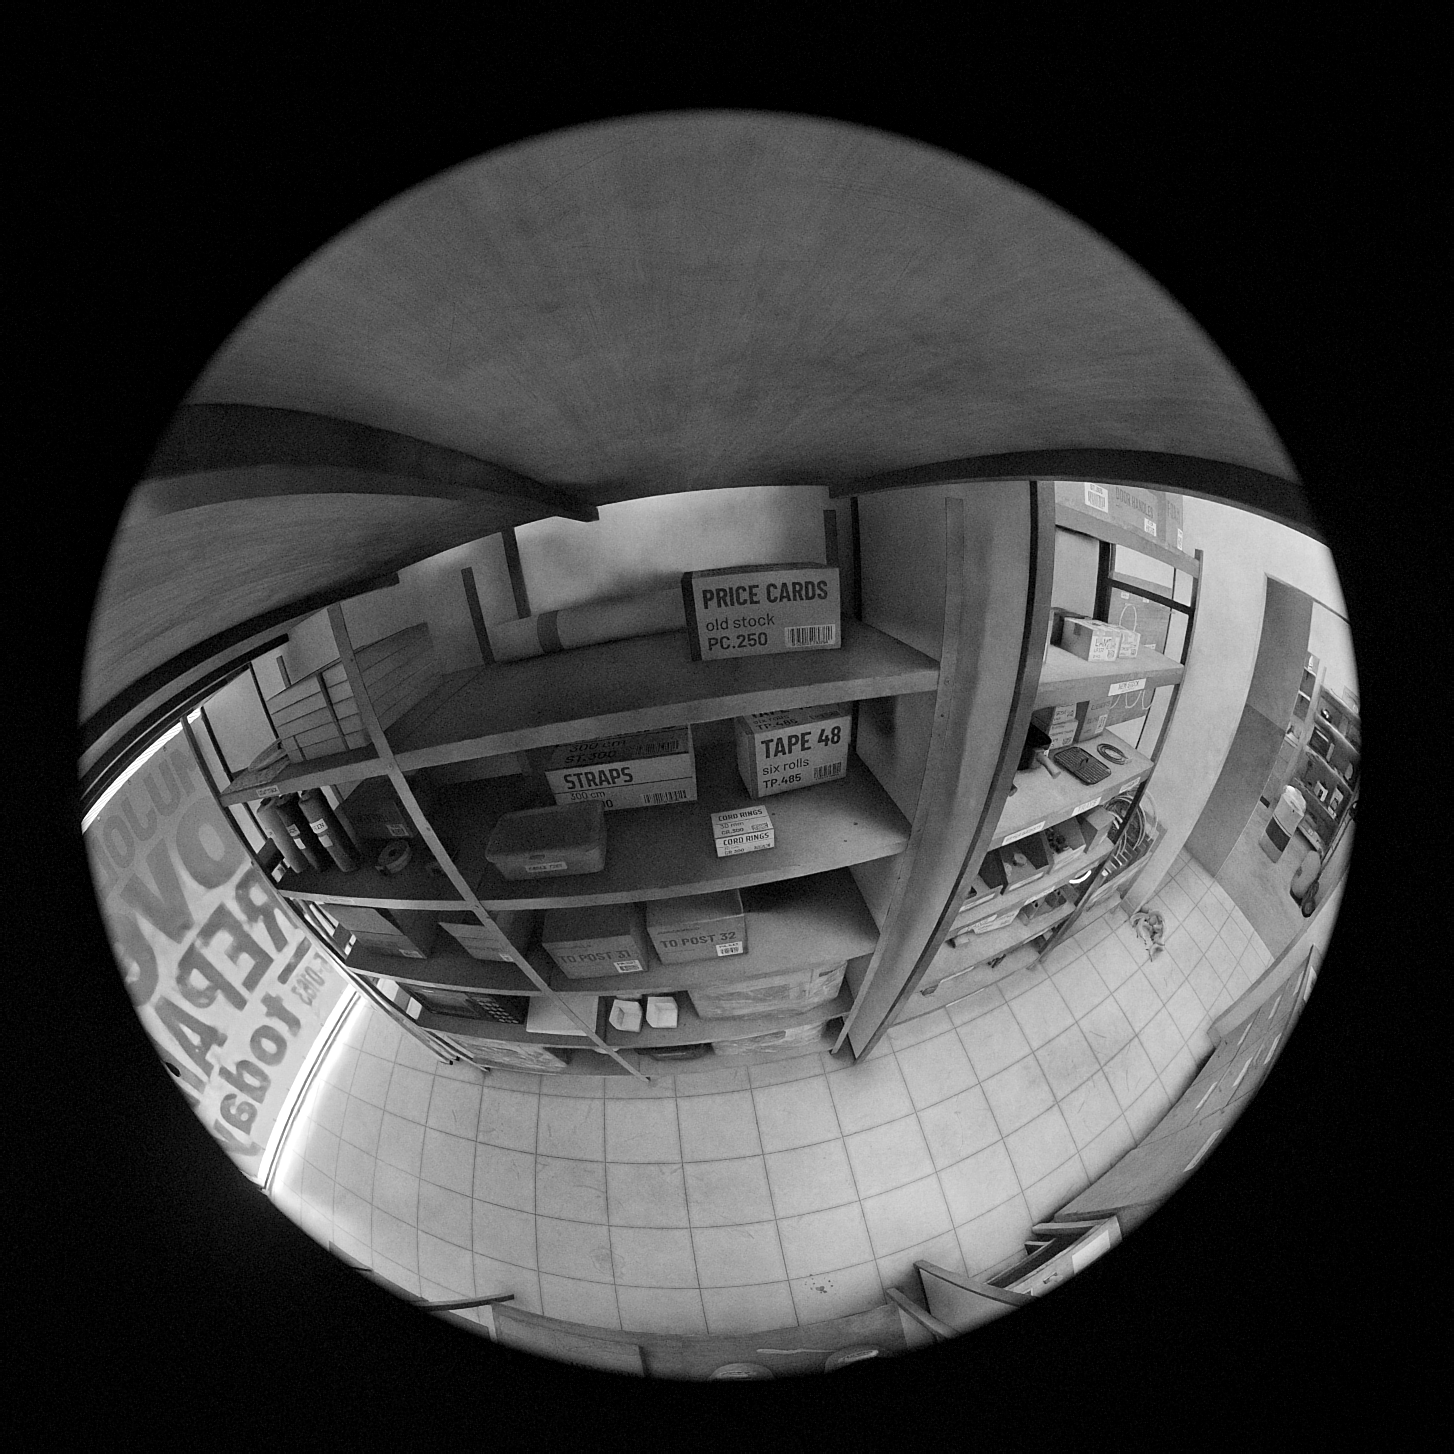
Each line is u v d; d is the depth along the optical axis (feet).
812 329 0.364
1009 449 0.850
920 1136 2.888
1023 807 2.549
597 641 2.584
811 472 1.846
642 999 3.845
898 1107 3.377
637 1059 4.247
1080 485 1.374
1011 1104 2.779
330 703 1.490
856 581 2.840
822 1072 4.117
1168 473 0.333
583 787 2.579
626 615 2.477
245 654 1.671
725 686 1.661
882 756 3.042
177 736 1.770
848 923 2.979
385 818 2.443
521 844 2.102
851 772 2.804
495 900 2.014
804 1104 3.725
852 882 3.358
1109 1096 1.977
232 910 2.487
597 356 0.403
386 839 2.542
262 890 3.275
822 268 0.202
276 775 1.501
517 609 2.672
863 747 3.410
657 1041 3.374
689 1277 1.423
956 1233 1.324
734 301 0.289
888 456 1.316
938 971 3.718
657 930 2.577
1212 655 2.547
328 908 2.243
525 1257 1.317
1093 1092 2.216
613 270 0.192
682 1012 3.681
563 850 2.038
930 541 1.832
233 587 0.494
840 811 2.450
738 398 0.698
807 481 2.208
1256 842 3.415
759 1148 3.217
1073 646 2.205
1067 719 3.029
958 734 1.978
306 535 0.590
